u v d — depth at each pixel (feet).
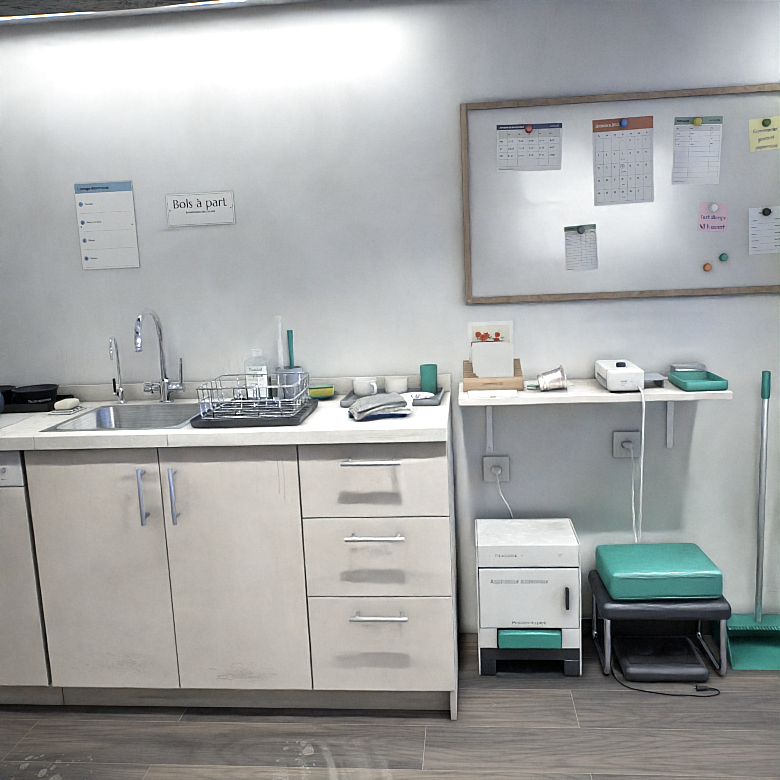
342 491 7.186
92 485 7.410
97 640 7.678
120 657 7.685
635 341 8.514
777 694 7.718
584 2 7.998
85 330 9.082
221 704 7.924
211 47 8.420
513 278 8.486
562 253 8.394
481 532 8.431
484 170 8.328
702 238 8.234
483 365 8.010
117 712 7.916
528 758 6.908
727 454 8.623
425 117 8.332
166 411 8.675
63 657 7.745
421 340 8.733
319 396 8.480
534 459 8.836
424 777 6.716
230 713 7.809
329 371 8.890
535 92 8.187
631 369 7.700
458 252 8.534
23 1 7.212
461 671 8.407
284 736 7.389
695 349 8.468
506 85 8.202
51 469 7.423
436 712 7.669
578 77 8.123
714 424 8.582
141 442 7.222
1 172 8.865
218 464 7.256
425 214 8.500
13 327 9.159
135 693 7.995
